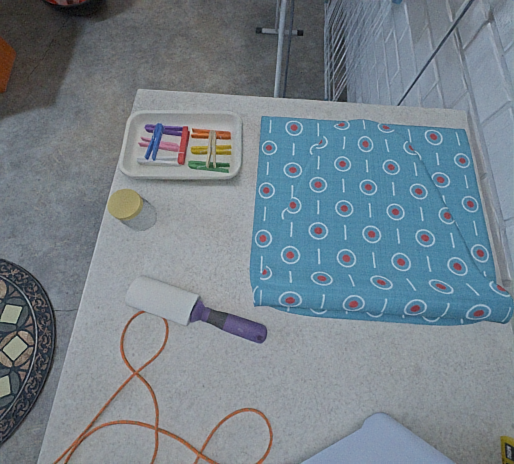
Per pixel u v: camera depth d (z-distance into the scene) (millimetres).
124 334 400
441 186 482
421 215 460
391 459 278
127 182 482
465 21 592
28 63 1521
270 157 495
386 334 408
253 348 399
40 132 1378
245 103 541
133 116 493
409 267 428
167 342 400
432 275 421
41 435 973
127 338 401
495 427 373
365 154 496
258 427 368
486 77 524
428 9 739
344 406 378
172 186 481
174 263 437
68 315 1103
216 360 393
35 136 1370
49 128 1387
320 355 398
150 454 357
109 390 379
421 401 381
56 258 1176
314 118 533
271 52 1578
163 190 478
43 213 1240
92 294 420
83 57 1542
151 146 479
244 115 532
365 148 500
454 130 523
